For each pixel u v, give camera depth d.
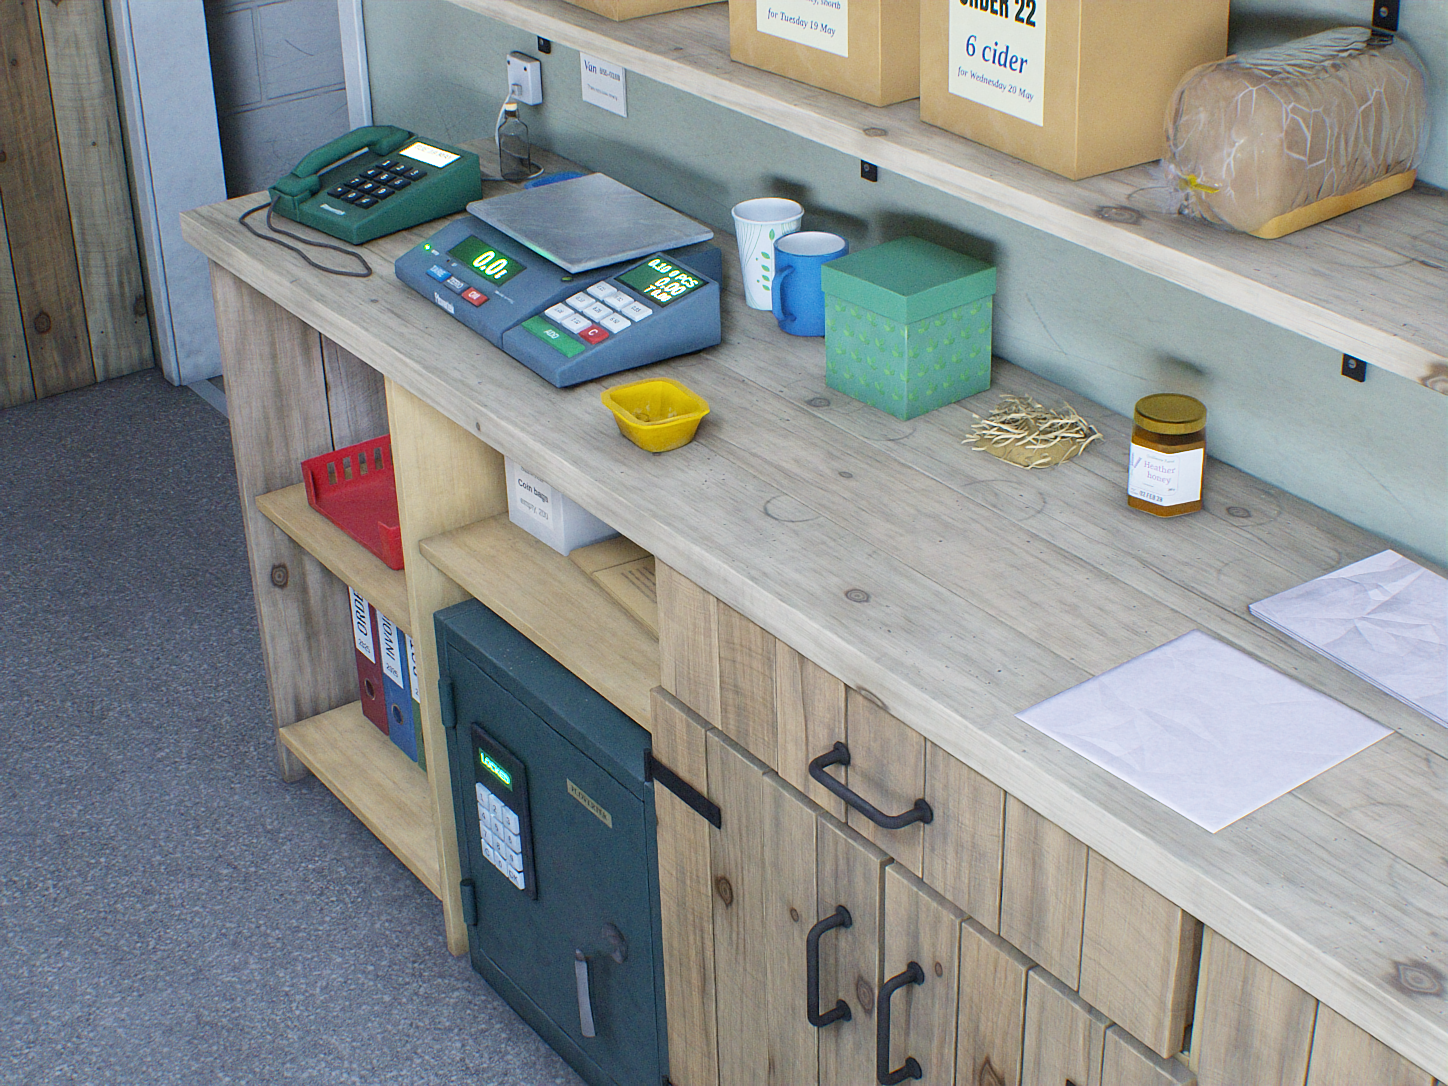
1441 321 1.575
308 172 2.839
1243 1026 1.600
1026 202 1.839
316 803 3.287
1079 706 1.776
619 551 2.599
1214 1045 1.635
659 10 2.376
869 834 1.955
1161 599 1.921
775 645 1.994
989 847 1.805
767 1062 2.249
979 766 1.766
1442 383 1.528
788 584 1.969
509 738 2.605
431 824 3.057
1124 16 1.817
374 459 3.113
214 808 3.283
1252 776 1.679
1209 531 2.030
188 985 2.920
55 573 3.946
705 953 2.289
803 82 2.130
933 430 2.233
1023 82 1.877
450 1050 2.793
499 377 2.388
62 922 3.047
